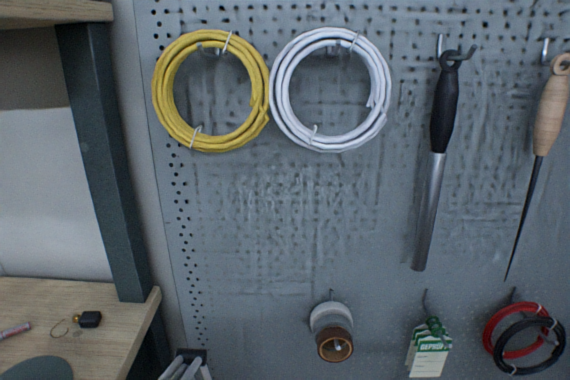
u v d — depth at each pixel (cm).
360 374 58.2
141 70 38.4
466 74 37.2
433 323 45.8
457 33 35.4
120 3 38.2
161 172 43.6
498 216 44.4
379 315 52.2
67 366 38.7
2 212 51.0
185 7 35.5
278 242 47.2
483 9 34.3
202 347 56.7
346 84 38.3
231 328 54.4
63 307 48.0
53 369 38.2
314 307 51.9
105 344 42.3
